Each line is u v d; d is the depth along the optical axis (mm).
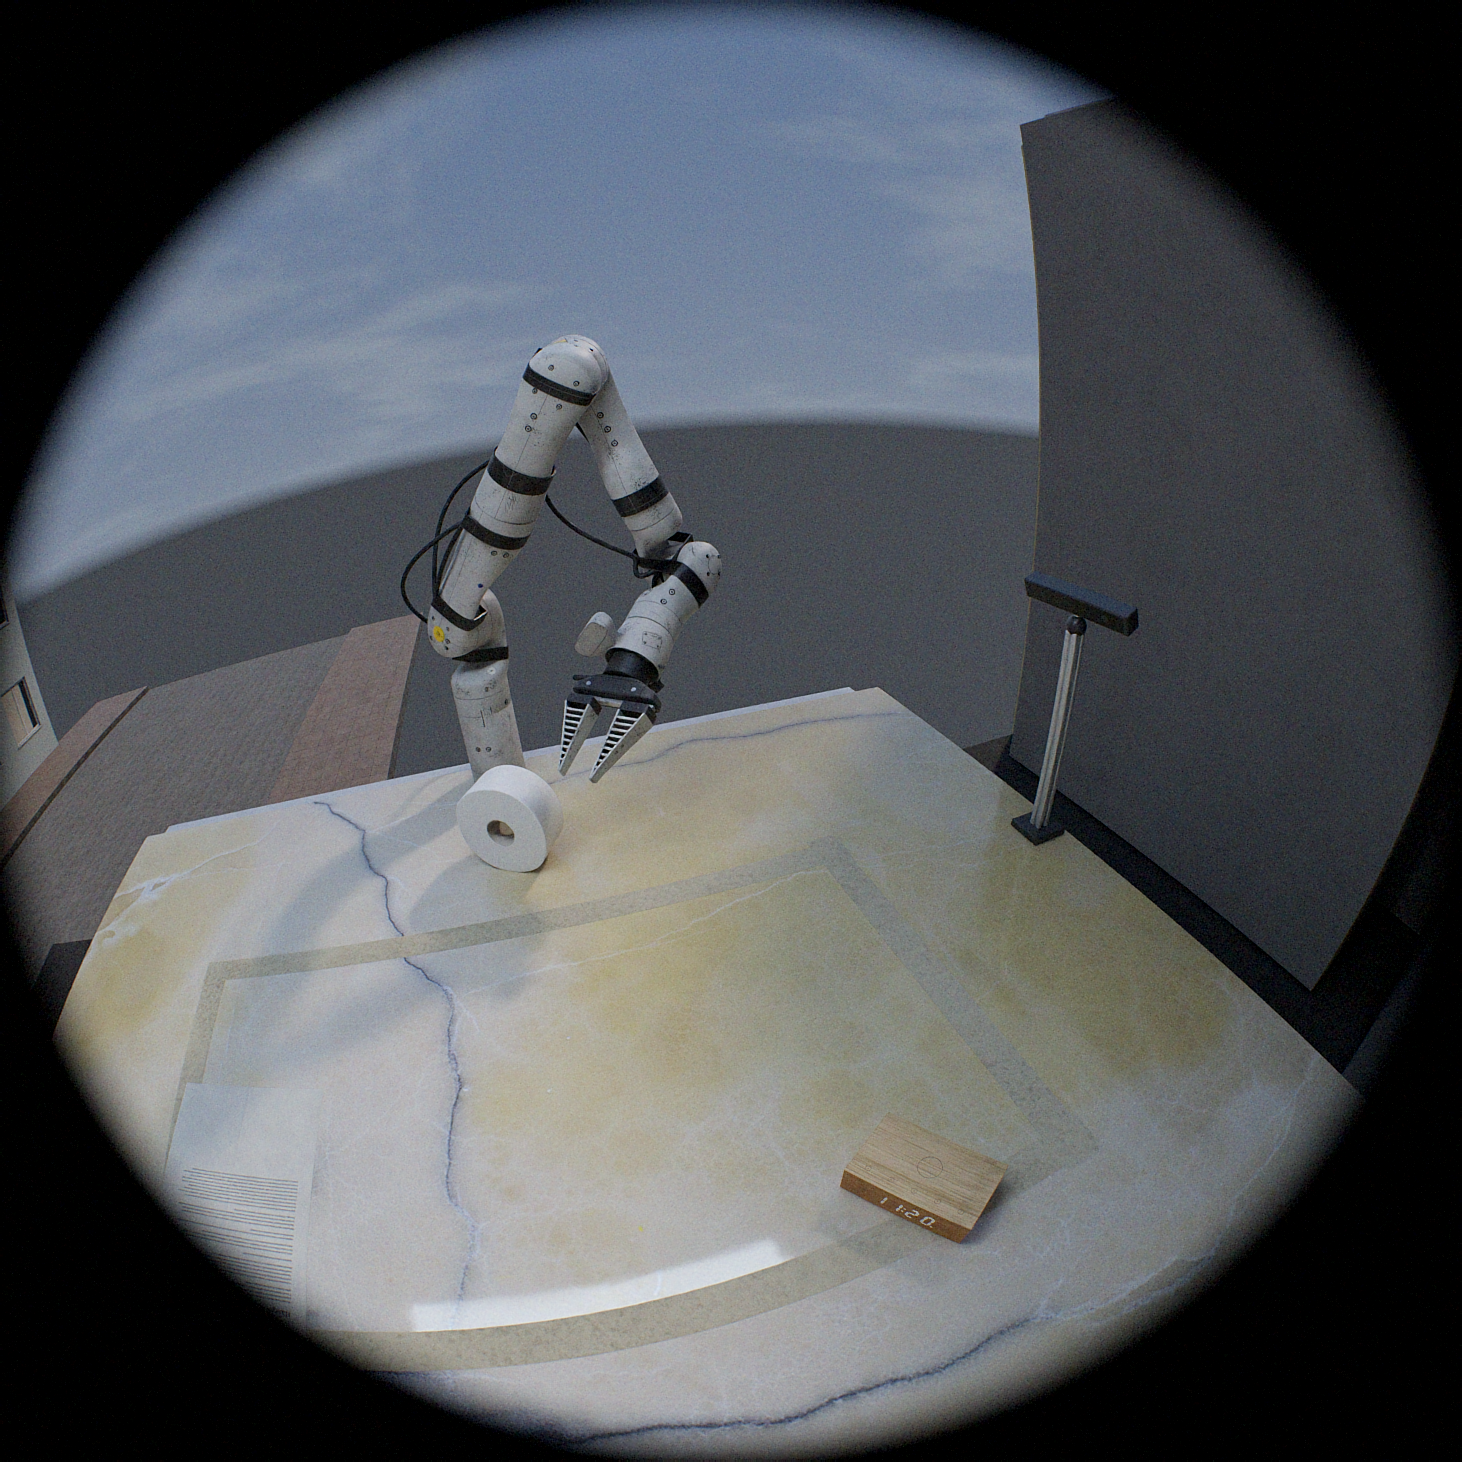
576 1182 467
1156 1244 332
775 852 889
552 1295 362
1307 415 1052
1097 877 780
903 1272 373
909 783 1021
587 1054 601
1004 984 646
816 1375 296
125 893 762
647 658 789
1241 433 1285
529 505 776
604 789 1049
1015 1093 518
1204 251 1118
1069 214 1499
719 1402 278
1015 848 855
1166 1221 348
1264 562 1345
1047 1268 346
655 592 832
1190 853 1791
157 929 701
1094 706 2148
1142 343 1491
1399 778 1004
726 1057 597
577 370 641
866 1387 280
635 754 1146
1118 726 2050
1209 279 1154
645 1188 464
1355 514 1009
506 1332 323
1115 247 1406
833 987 671
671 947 739
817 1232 419
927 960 693
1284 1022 495
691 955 726
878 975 681
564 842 927
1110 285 1501
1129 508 1782
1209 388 1330
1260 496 1295
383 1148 474
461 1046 601
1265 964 1450
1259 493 1295
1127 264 1399
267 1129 461
